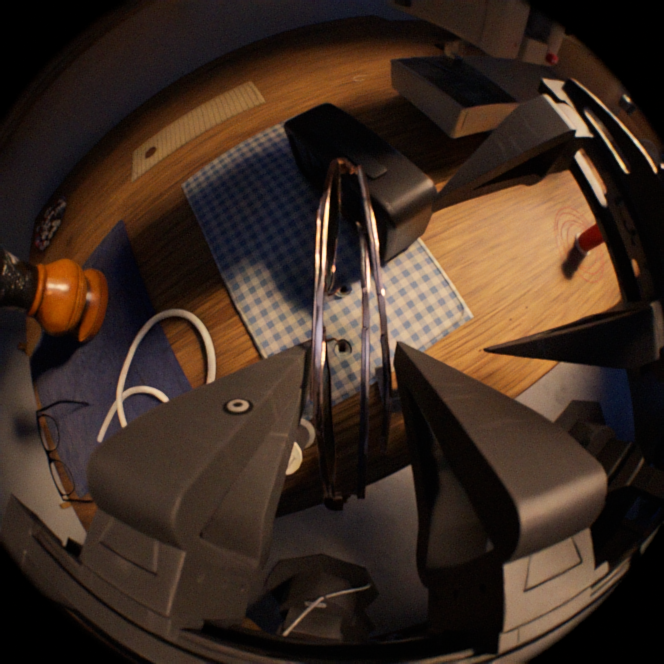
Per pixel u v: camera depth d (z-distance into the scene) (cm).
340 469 21.5
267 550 5.8
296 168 25.4
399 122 24.9
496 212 22.3
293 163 25.5
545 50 5.9
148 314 25.2
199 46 28.1
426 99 17.8
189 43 26.1
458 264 22.3
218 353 24.1
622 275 7.2
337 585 33.4
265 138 26.5
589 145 5.6
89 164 33.6
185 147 28.6
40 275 17.1
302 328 23.2
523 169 8.7
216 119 28.4
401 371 8.7
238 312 24.3
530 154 6.8
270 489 6.1
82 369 26.2
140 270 26.7
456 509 5.3
